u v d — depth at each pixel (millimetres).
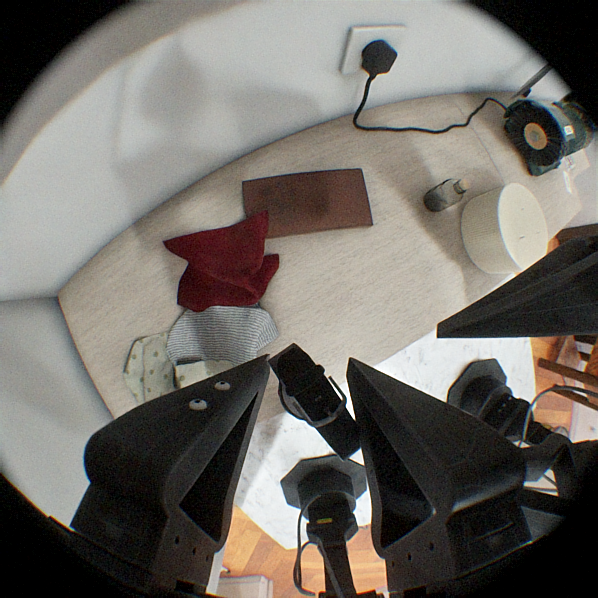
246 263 365
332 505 432
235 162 369
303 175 357
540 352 1350
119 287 376
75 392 342
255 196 357
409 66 255
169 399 56
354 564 1445
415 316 394
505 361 514
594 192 736
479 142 376
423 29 165
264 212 347
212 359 375
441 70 272
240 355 358
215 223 375
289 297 386
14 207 140
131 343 383
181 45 121
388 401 63
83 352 381
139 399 373
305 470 505
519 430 330
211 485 60
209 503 56
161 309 381
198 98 200
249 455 508
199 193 371
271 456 510
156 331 383
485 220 319
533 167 355
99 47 74
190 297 364
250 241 359
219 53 150
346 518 385
